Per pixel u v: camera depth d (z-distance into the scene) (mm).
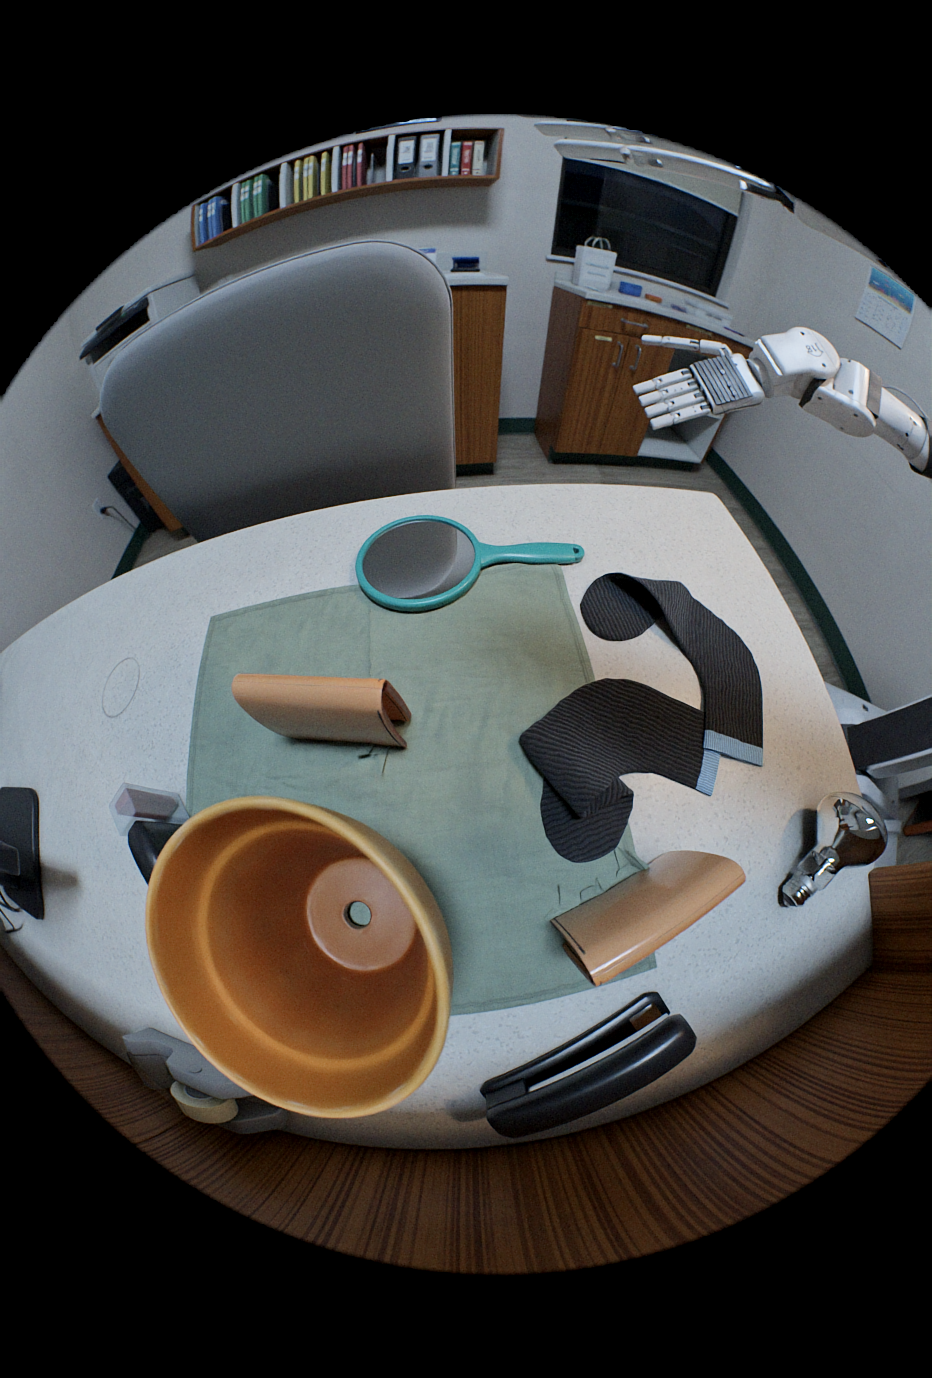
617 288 907
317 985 159
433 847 232
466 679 283
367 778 248
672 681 292
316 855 192
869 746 480
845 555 1045
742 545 374
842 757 269
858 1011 131
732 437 1482
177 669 275
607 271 760
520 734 266
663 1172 71
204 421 249
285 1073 85
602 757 248
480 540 344
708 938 209
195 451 279
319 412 299
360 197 363
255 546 337
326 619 300
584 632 306
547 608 313
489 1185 89
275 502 403
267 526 350
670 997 192
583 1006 191
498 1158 121
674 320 827
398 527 336
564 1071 157
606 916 171
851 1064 77
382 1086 84
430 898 127
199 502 352
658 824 244
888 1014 95
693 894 153
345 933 195
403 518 338
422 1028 110
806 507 1181
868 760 474
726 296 832
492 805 246
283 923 176
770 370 252
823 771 263
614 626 305
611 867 230
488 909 218
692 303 840
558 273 854
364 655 287
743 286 737
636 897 177
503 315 799
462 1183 91
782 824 244
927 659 727
